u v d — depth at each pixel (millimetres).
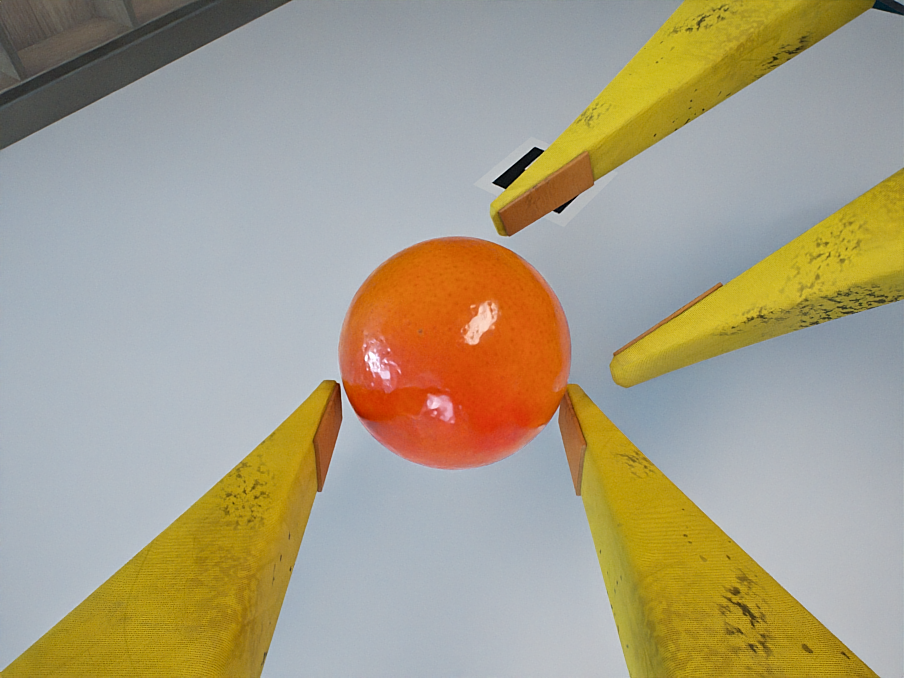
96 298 495
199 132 637
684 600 107
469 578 361
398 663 333
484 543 373
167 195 574
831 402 436
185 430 421
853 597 355
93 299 494
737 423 425
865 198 157
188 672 92
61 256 524
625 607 117
